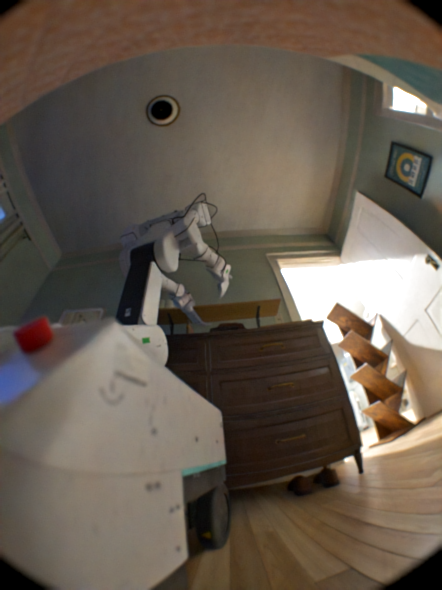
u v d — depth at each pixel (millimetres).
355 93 1181
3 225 1471
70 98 1224
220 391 848
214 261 1051
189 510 263
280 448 637
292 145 1874
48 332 139
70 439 77
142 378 176
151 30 66
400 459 389
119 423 123
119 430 119
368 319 4316
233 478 566
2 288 1544
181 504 141
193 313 1238
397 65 51
